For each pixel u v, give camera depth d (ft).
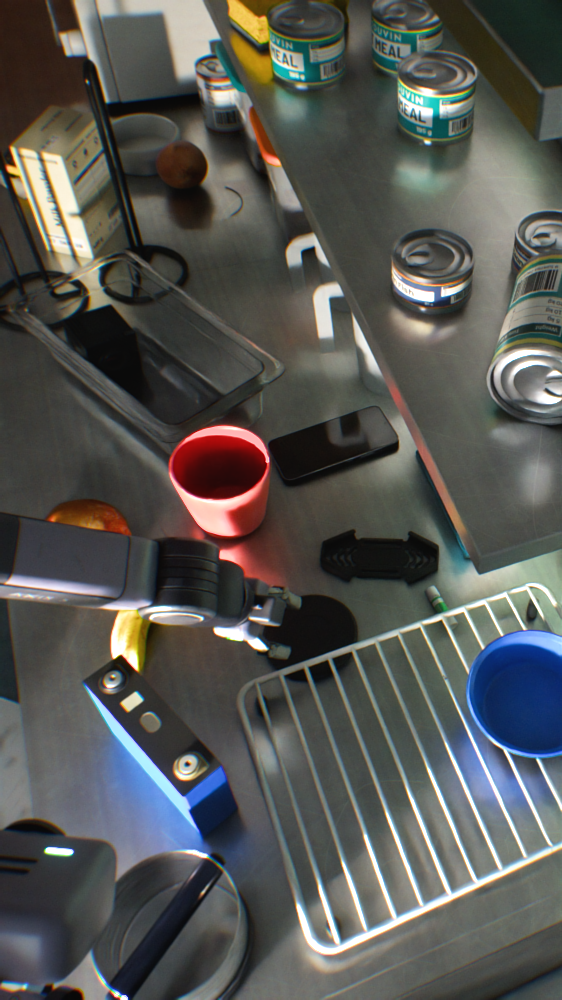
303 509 3.557
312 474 3.646
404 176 2.793
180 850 2.453
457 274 2.339
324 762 2.930
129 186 4.771
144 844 2.723
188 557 2.323
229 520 3.288
